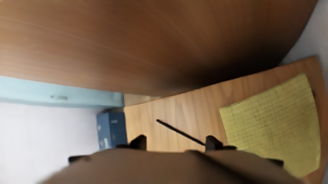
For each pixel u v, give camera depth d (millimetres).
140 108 322
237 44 183
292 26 107
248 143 154
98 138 1629
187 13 115
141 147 116
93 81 277
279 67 140
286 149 110
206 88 222
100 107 1691
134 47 171
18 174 532
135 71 259
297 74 117
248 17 114
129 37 146
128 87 373
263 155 134
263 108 148
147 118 303
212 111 210
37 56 123
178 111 253
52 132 1160
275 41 162
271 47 186
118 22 116
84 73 224
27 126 879
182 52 203
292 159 98
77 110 1557
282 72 137
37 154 883
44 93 895
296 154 95
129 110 349
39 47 108
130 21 119
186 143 233
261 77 161
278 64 294
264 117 145
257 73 166
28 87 751
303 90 103
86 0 77
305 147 86
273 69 148
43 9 63
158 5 102
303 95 103
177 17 121
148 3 98
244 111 167
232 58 241
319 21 54
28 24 67
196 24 134
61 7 72
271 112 139
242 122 166
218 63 265
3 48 67
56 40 111
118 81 306
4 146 505
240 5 97
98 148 1663
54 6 67
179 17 121
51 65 161
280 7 81
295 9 72
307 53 123
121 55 187
